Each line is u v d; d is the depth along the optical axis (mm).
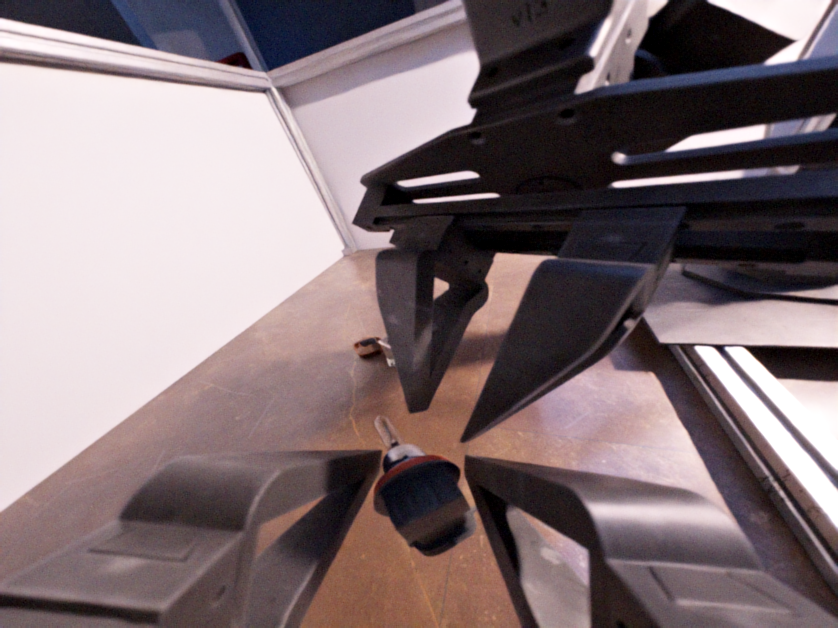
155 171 459
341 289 706
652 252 56
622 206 63
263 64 1513
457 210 91
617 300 53
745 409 231
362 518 247
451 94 596
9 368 329
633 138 61
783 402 230
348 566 219
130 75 427
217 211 554
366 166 755
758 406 231
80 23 650
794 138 53
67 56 348
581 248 64
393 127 668
